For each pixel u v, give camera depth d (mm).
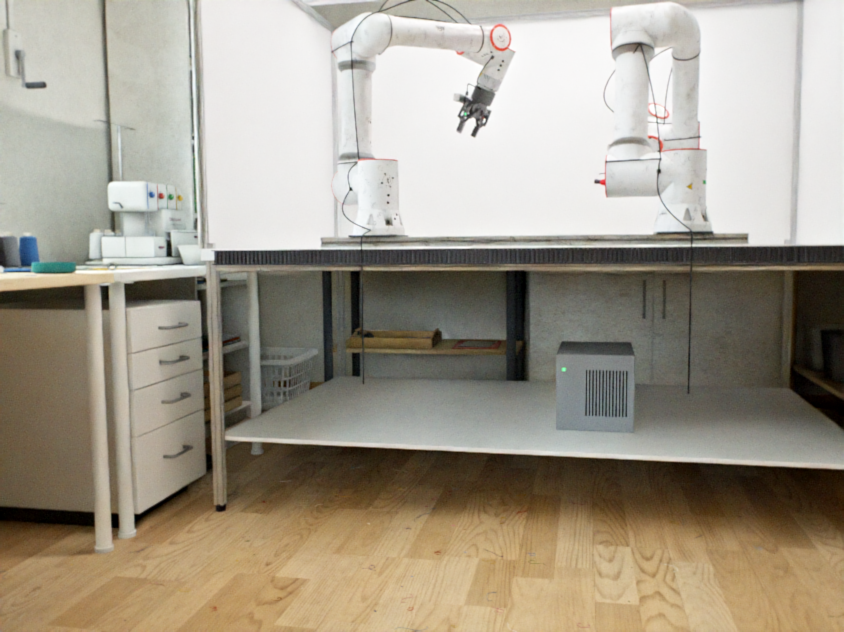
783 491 2612
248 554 2113
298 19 3120
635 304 3535
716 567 2002
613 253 2099
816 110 2884
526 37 3333
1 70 2656
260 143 2787
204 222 2369
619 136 2167
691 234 2019
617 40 2204
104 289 3238
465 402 2965
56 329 2277
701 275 3470
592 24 3273
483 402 2963
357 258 2248
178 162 3175
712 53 3186
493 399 3019
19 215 2747
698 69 2281
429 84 3437
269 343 4462
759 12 3136
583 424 2495
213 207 2456
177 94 3150
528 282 4153
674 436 2413
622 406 2464
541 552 2110
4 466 2352
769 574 1957
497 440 2382
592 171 3325
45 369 2296
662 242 2109
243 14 2644
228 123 2548
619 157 2143
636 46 2173
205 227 2370
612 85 3278
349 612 1772
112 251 2749
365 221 2271
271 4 2865
